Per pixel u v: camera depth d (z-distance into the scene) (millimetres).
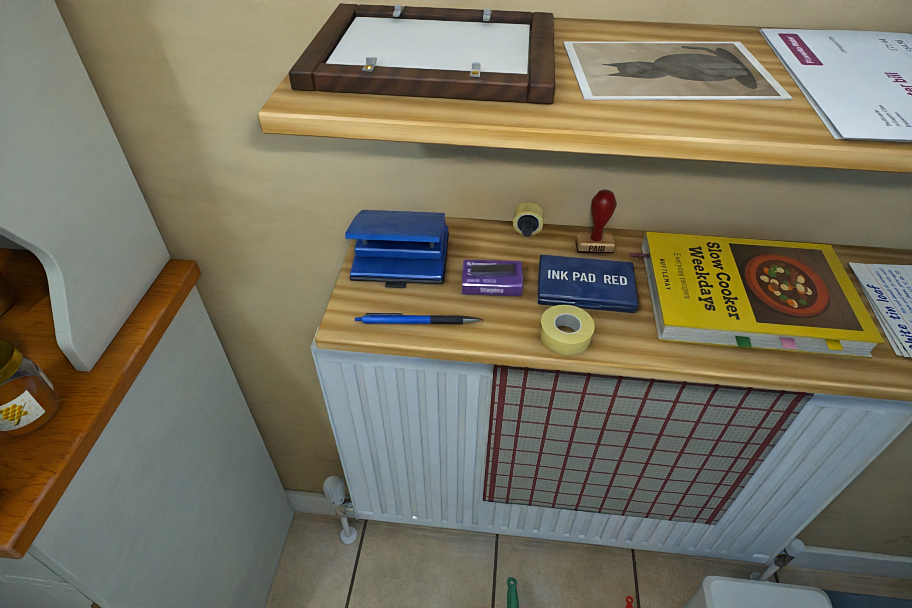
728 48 528
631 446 970
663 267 667
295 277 893
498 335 625
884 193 684
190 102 700
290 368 1063
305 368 1057
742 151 416
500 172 721
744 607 1077
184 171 774
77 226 670
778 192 698
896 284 681
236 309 962
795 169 675
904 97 453
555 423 946
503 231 754
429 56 487
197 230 846
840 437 906
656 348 613
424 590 1341
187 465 922
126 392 722
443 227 713
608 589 1345
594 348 613
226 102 694
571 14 583
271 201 793
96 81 694
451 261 711
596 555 1400
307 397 1124
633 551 1409
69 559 673
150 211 830
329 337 622
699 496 1062
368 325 635
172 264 854
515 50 497
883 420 865
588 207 743
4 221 572
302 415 1172
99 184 701
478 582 1355
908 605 1322
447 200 760
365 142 712
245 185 779
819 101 450
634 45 531
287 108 443
